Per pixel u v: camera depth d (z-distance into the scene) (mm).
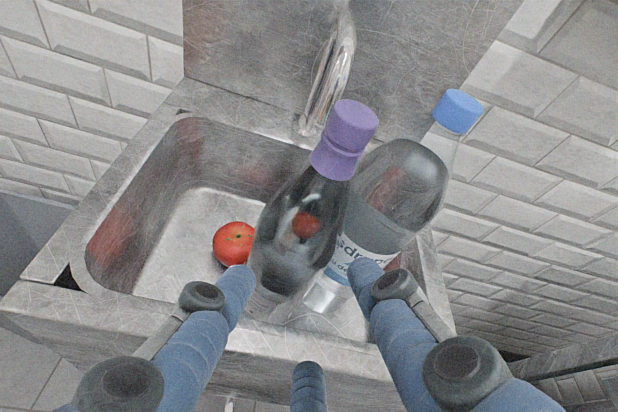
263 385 325
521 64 403
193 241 431
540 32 373
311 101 410
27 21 420
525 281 815
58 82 488
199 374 69
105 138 570
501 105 448
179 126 390
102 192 287
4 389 790
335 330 412
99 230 266
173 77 463
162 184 389
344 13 290
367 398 326
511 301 908
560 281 798
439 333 69
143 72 462
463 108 202
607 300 850
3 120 560
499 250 720
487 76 418
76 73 473
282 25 383
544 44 382
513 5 345
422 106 448
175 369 64
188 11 381
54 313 215
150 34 418
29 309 212
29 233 746
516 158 517
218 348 81
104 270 289
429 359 59
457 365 54
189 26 394
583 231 641
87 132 563
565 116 452
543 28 369
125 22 409
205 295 94
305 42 396
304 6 365
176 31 412
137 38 424
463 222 656
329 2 359
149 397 55
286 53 409
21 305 212
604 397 997
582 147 489
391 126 479
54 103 520
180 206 462
